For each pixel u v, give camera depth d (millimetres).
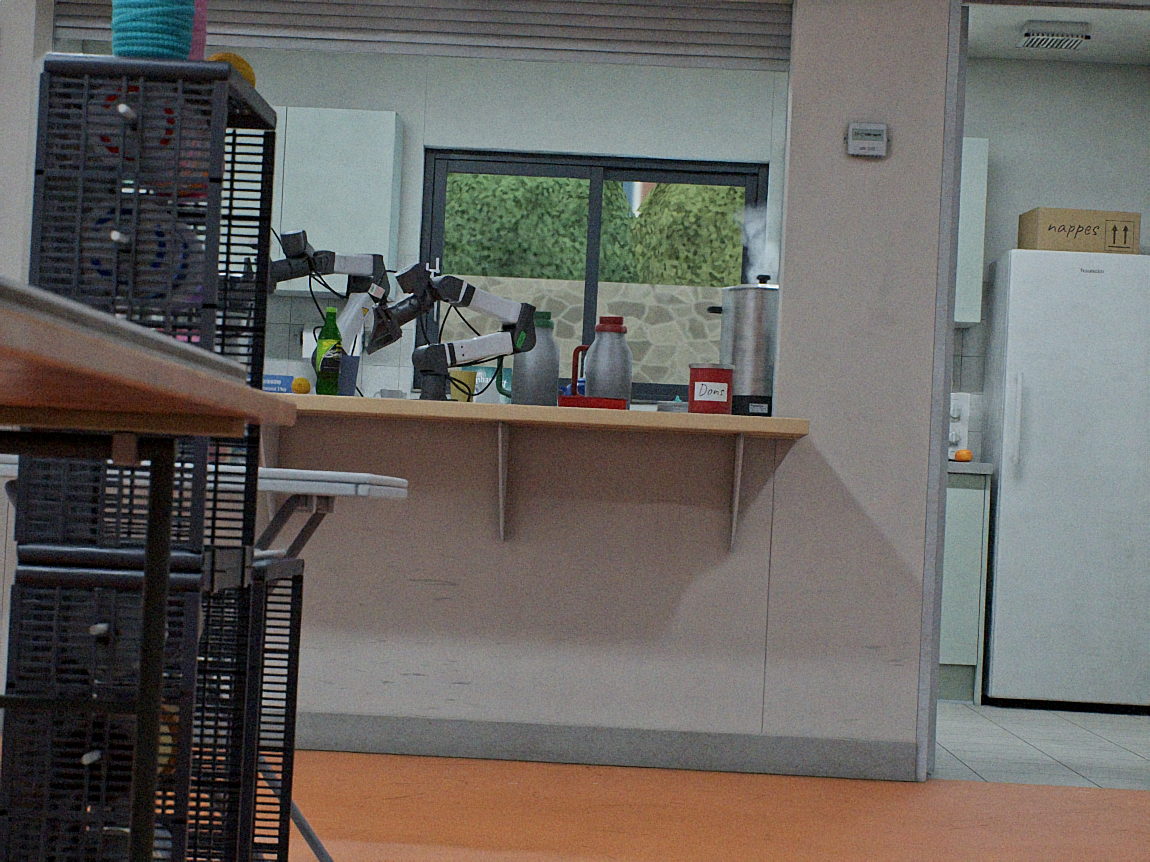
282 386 6514
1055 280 9595
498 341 6564
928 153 6704
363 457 6719
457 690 6693
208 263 2850
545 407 6290
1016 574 9564
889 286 6695
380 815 5377
